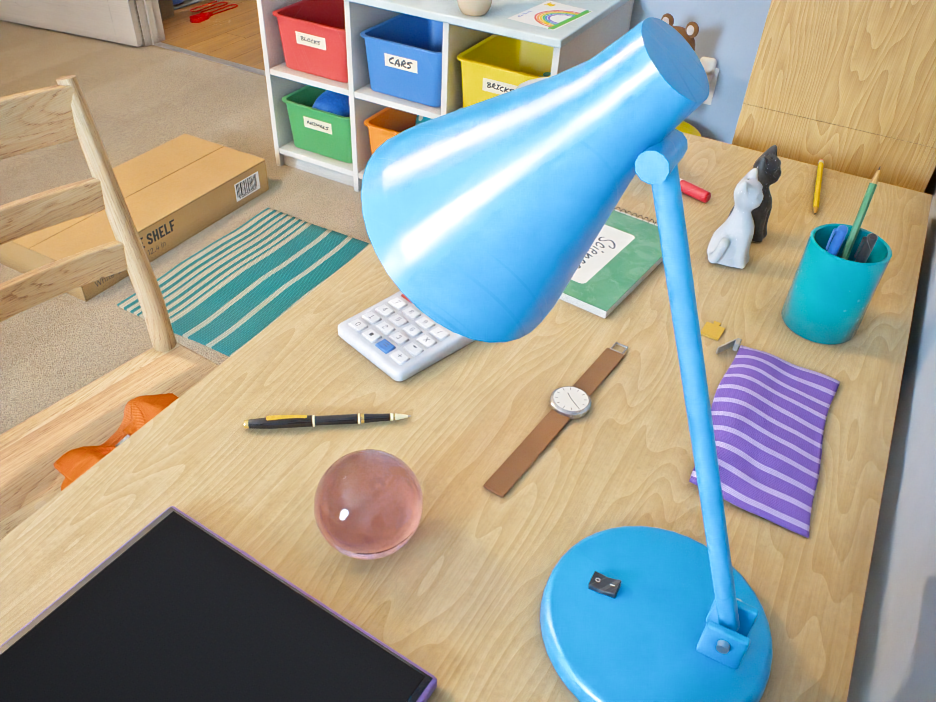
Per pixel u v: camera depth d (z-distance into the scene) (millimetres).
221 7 3938
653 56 312
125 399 1108
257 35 3644
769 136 1262
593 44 2147
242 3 4004
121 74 3206
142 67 3275
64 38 3497
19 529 587
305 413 696
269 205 2447
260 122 2912
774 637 547
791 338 814
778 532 619
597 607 537
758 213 935
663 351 787
